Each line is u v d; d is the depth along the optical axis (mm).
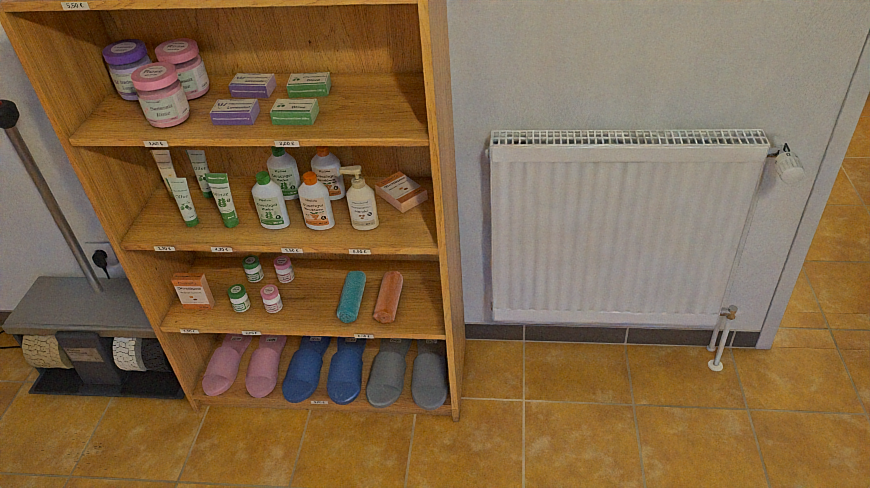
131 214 1717
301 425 2041
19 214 2070
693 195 1679
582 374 2115
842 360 2097
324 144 1421
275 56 1609
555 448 1932
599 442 1938
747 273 1962
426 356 2030
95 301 2107
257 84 1540
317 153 1666
